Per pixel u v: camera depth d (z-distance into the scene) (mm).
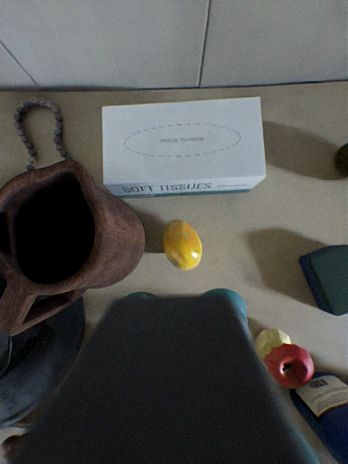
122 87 363
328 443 237
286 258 328
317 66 332
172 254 278
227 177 266
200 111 272
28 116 354
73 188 194
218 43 291
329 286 292
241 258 330
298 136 341
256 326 322
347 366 315
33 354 312
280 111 344
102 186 343
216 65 324
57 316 324
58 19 264
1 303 163
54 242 255
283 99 346
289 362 259
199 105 273
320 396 273
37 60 316
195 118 272
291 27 276
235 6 252
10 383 306
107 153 271
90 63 319
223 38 285
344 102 343
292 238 330
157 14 257
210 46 295
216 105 272
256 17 263
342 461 225
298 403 288
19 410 304
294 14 262
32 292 162
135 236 236
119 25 269
